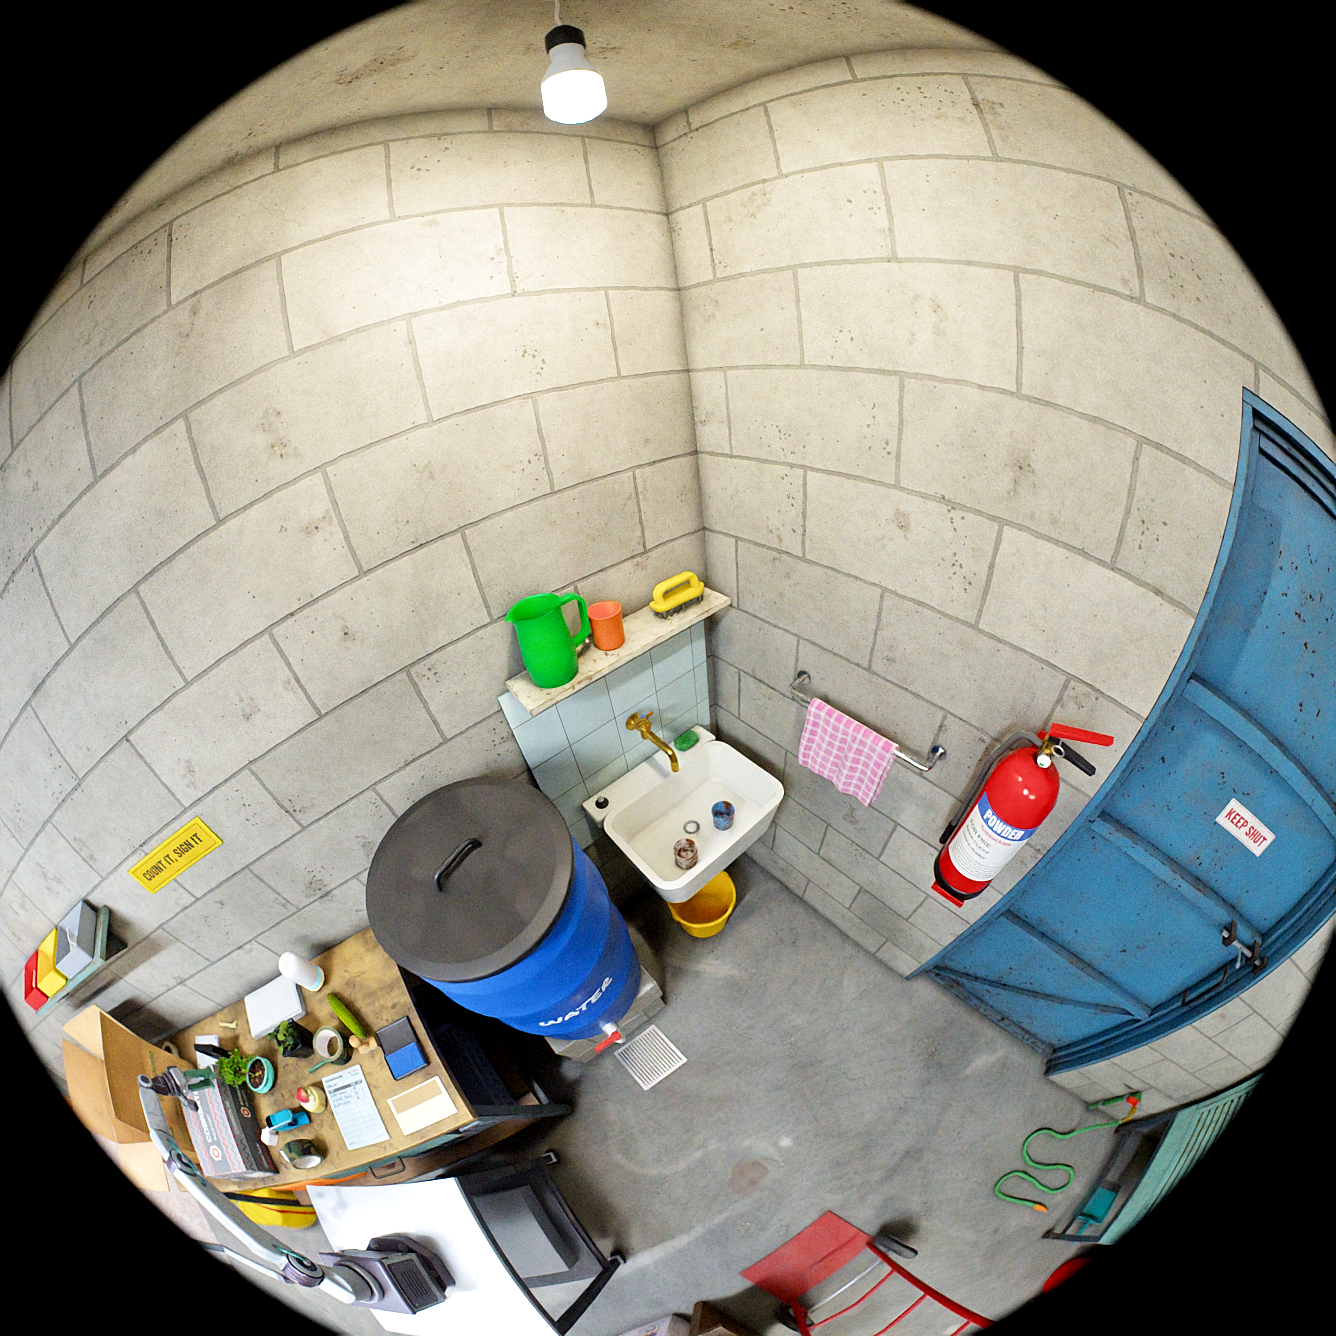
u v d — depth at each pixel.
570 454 0.820
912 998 1.272
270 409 0.423
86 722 0.316
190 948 0.558
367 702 0.765
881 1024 1.226
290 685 0.640
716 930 1.618
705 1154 0.945
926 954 1.176
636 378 0.819
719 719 1.571
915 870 1.078
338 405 0.500
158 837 0.480
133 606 0.363
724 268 0.642
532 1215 0.602
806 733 1.085
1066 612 0.509
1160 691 0.388
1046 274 0.248
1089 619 0.476
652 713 1.233
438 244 0.438
